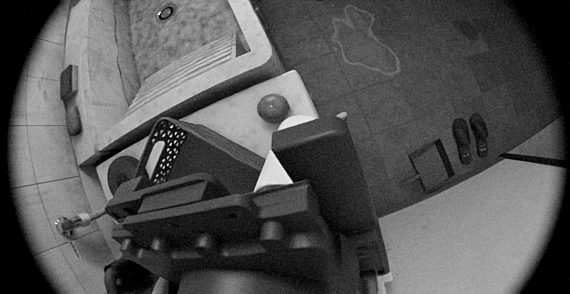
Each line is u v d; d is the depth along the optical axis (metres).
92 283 0.369
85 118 0.478
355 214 0.085
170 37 0.684
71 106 0.456
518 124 1.083
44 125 0.398
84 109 0.478
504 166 0.962
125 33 0.667
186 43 0.677
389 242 0.884
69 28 0.488
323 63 1.249
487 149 1.109
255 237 0.064
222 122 0.455
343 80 1.240
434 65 1.159
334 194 0.078
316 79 1.259
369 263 0.102
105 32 0.556
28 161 0.323
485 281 0.390
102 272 0.420
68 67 0.449
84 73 0.474
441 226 0.801
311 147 0.066
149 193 0.076
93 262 0.410
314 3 1.228
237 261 0.064
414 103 1.194
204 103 0.508
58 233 0.348
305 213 0.056
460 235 0.669
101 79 0.522
